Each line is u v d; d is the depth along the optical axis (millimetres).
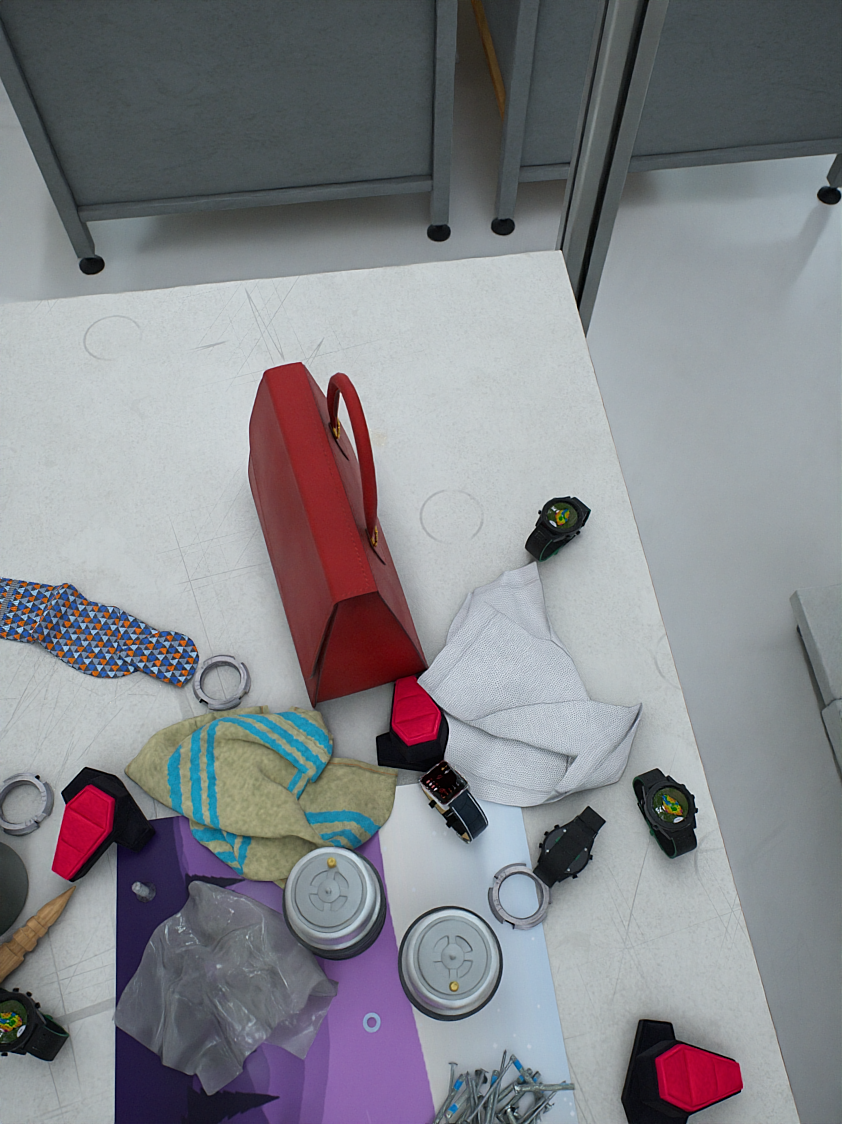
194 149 2019
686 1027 852
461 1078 814
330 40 1844
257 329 1212
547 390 1172
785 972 1574
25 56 1789
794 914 1615
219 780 924
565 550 1071
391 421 1149
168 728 960
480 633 997
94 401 1158
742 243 2321
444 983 756
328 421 929
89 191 2076
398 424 1147
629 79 1109
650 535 1947
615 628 1028
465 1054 839
